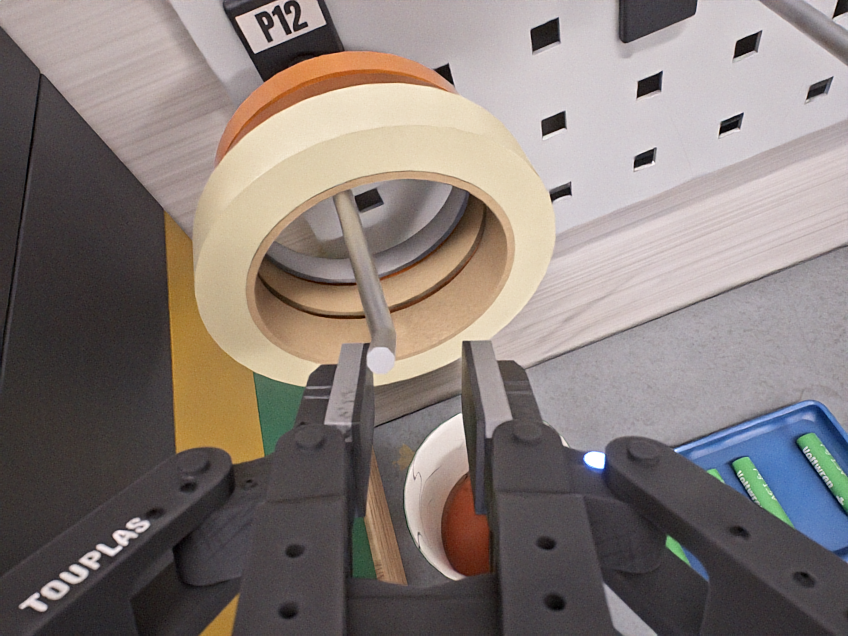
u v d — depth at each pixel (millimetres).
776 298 411
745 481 346
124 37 194
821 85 298
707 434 376
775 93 258
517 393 133
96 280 173
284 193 146
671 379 399
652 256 370
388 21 188
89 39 192
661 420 387
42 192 164
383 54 177
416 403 430
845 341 386
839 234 412
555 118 267
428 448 323
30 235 152
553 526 82
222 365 235
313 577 75
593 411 400
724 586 86
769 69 247
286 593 73
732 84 248
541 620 69
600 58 220
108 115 212
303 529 82
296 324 197
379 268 230
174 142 226
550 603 73
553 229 180
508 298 198
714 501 94
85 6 185
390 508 399
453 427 327
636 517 101
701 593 102
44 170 169
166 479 100
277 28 175
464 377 145
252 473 109
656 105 245
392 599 80
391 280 226
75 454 137
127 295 186
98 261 178
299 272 218
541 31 233
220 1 171
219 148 183
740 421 375
